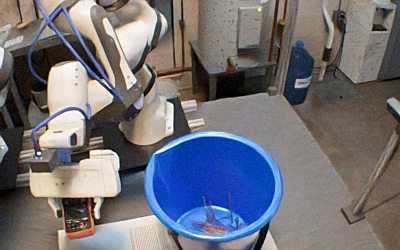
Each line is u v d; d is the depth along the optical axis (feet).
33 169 1.511
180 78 8.241
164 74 8.002
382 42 8.031
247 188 2.505
